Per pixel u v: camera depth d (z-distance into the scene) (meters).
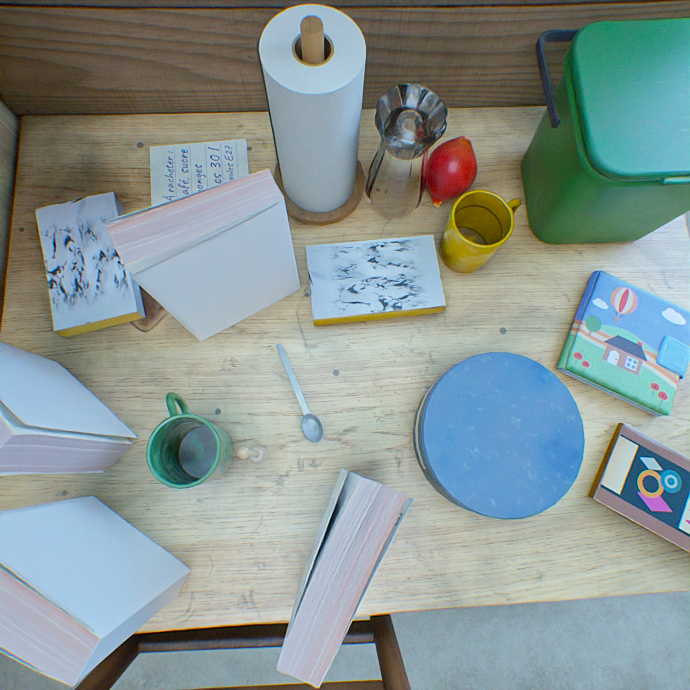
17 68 0.630
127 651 0.583
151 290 0.457
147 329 0.638
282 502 0.599
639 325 0.644
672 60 0.523
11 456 0.400
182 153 0.696
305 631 0.360
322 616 0.363
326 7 0.477
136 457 0.602
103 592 0.410
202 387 0.625
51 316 0.637
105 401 0.616
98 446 0.527
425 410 0.556
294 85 0.456
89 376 0.622
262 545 0.587
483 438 0.551
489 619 1.273
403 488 0.609
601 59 0.519
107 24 0.574
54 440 0.439
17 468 0.423
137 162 0.691
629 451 0.615
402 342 0.650
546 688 1.243
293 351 0.641
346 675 1.229
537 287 0.676
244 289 0.563
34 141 0.691
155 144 0.698
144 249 0.420
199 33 0.592
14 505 0.584
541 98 0.736
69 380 0.589
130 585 0.449
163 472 0.529
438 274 0.642
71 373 0.621
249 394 0.626
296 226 0.680
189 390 0.624
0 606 0.355
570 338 0.644
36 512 0.466
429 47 0.632
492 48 0.640
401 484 0.610
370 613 0.575
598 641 1.273
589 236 0.664
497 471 0.544
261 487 0.601
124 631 0.412
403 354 0.646
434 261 0.647
